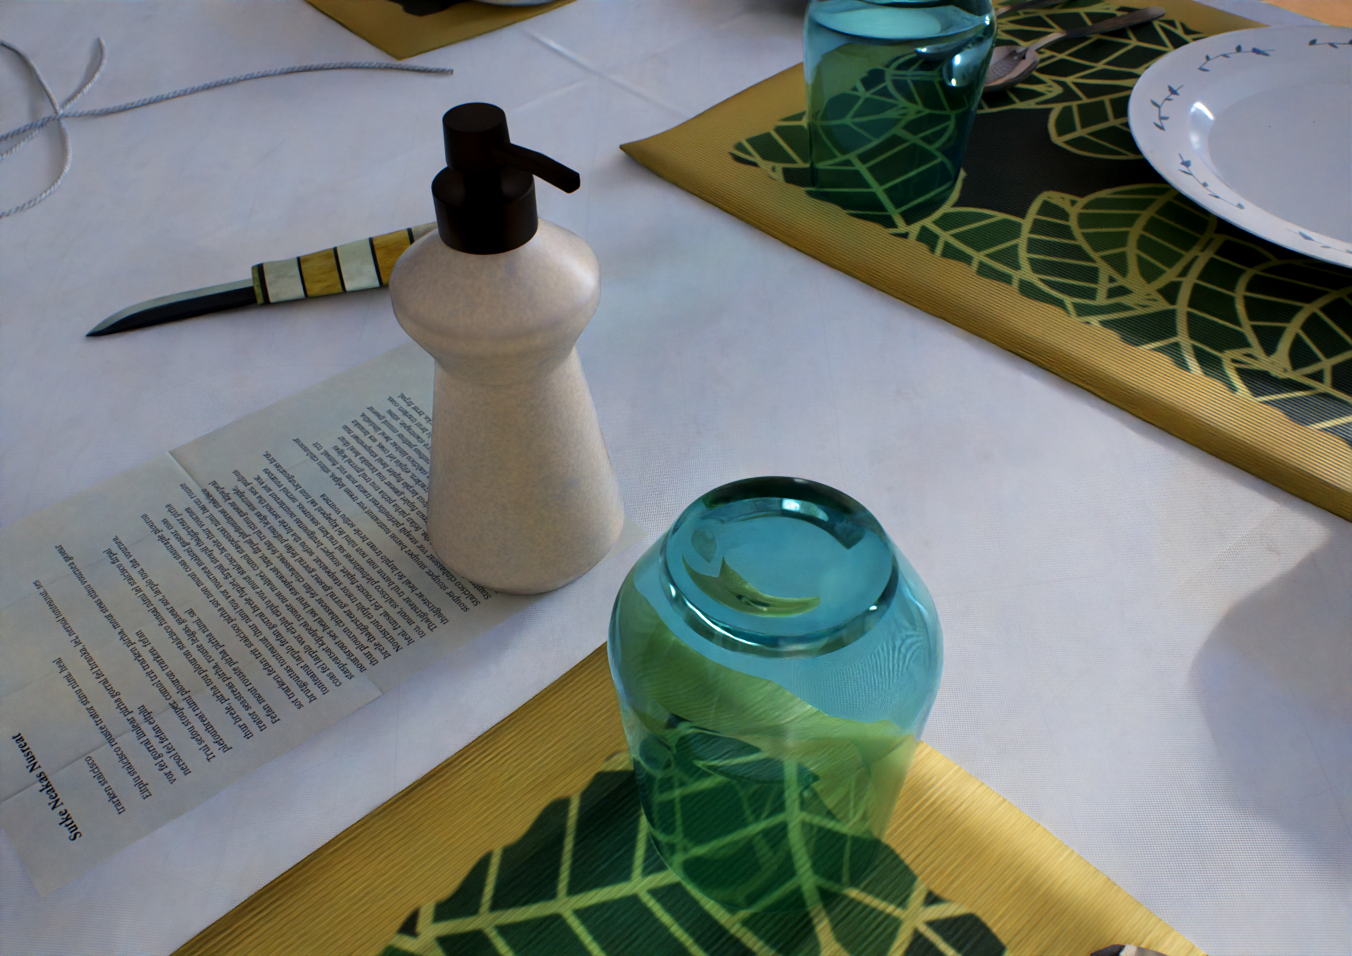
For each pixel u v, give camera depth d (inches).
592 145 28.97
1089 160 27.84
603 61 31.81
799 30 32.78
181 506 20.97
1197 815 16.59
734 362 23.38
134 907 15.98
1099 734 17.50
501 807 16.75
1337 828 16.41
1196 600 19.14
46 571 20.01
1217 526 20.20
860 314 24.32
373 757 17.46
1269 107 28.92
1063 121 29.04
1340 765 17.07
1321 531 20.08
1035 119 29.14
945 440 21.75
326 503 20.95
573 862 16.17
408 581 19.70
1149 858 16.18
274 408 22.67
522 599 19.39
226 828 16.74
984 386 22.73
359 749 17.56
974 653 18.51
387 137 29.36
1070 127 28.85
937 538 20.14
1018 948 15.27
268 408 22.68
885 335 23.84
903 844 16.26
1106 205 26.57
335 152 28.93
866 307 24.47
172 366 23.58
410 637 18.91
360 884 16.03
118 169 28.57
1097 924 15.47
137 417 22.58
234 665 18.62
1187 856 16.18
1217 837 16.36
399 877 16.08
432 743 17.60
